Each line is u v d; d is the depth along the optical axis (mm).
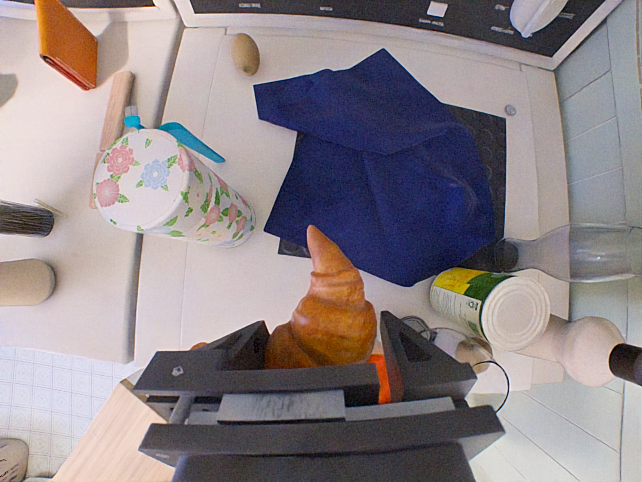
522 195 301
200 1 279
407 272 284
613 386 247
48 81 302
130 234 294
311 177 287
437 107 299
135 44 310
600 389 261
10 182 291
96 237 291
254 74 298
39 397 1110
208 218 175
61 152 296
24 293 245
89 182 295
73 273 287
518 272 294
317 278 117
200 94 308
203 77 310
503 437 412
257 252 284
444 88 307
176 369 73
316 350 108
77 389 1124
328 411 61
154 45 311
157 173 134
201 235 189
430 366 90
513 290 187
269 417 60
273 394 66
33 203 290
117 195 133
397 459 50
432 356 94
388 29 313
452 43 321
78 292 286
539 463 327
